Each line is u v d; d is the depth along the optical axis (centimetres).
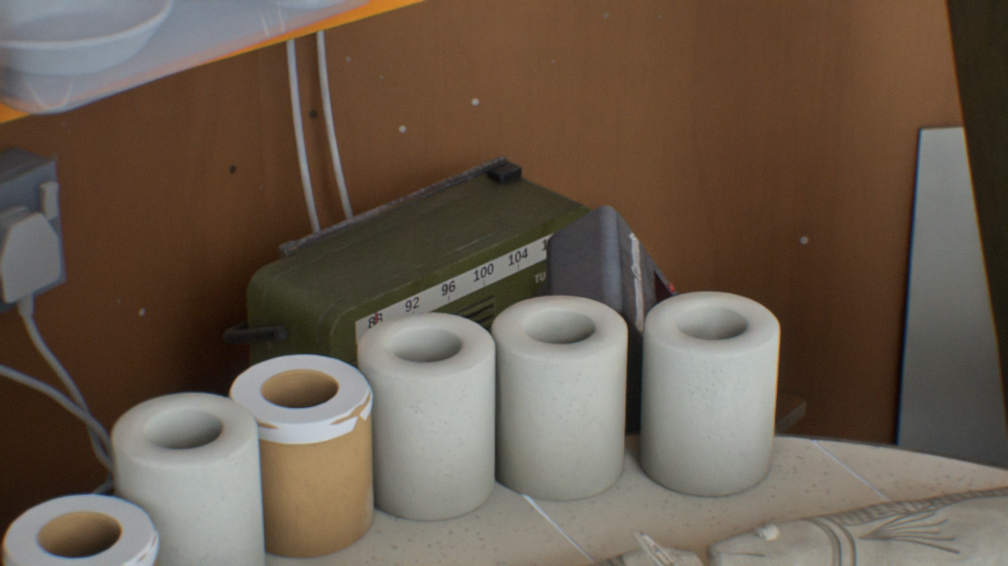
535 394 87.4
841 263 187.3
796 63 179.0
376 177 178.9
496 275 156.6
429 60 175.2
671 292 102.3
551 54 176.1
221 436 82.0
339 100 175.7
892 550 80.7
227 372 181.0
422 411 86.0
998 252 117.3
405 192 179.8
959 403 192.6
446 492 87.7
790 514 88.7
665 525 88.1
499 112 177.7
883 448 92.7
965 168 184.0
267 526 85.8
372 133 177.2
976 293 188.6
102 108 162.3
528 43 175.5
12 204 153.1
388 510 88.5
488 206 160.4
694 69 178.1
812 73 179.5
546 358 86.7
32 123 157.6
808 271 187.2
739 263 186.1
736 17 176.6
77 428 169.5
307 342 149.6
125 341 170.9
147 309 171.8
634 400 94.9
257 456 82.8
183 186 171.0
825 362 191.3
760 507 89.1
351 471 85.4
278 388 86.8
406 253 154.5
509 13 174.3
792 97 180.2
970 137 119.4
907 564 80.3
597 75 177.4
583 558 86.2
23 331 162.5
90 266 165.8
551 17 174.8
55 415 167.3
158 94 166.2
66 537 80.8
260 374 86.5
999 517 82.4
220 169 173.7
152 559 79.1
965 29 113.4
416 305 152.1
